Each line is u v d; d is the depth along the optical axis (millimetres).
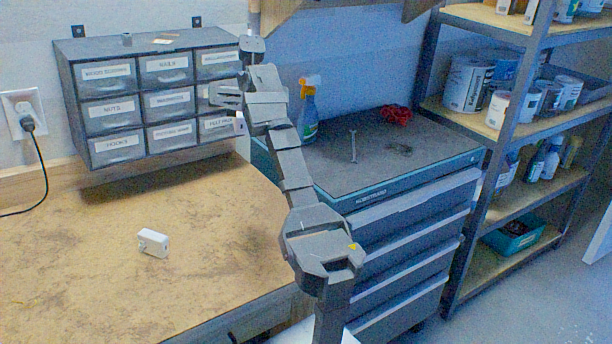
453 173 1508
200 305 913
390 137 1568
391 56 1764
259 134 730
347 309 645
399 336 2006
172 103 1131
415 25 1763
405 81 1881
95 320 864
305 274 601
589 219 2911
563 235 2565
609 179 3305
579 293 2321
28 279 940
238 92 853
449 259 1803
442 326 2072
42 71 1082
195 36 1174
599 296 2312
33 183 1147
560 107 1946
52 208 1150
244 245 1080
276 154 699
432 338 2009
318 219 664
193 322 876
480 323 2103
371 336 1701
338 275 616
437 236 1646
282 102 727
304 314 1171
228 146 1451
